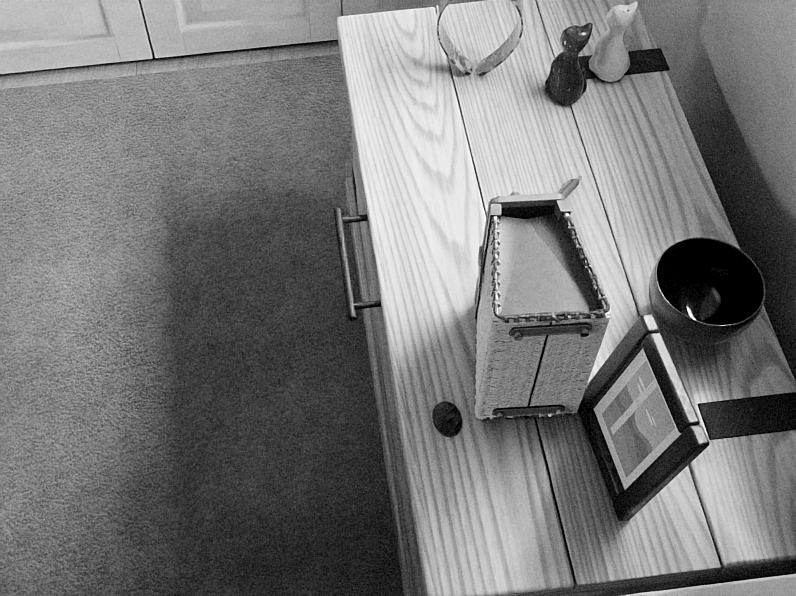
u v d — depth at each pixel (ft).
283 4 6.254
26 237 5.767
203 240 5.713
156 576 4.635
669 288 3.600
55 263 5.656
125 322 5.420
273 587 4.589
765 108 4.193
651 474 2.981
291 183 5.928
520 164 4.039
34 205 5.898
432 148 4.102
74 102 6.359
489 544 3.168
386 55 4.414
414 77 4.332
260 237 5.712
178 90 6.389
